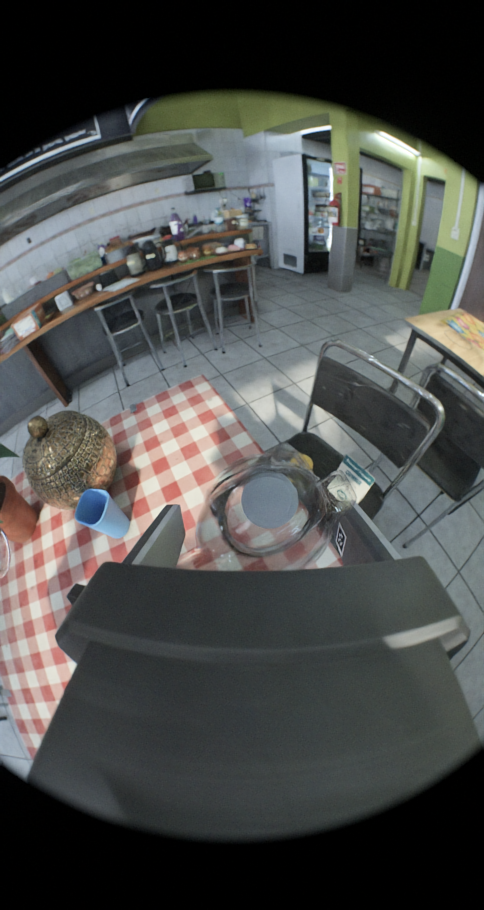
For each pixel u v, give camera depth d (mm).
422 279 3456
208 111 1081
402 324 2172
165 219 2574
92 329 1801
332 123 771
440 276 1382
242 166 2131
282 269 3479
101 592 51
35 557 424
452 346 684
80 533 448
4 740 453
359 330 2092
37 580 395
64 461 353
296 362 1847
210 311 2239
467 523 998
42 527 464
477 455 534
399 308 2433
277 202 2458
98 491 384
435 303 1618
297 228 2580
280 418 1540
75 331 1726
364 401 582
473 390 439
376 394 540
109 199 1932
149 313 1968
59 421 376
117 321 1502
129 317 1604
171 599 50
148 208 2313
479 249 875
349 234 1983
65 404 1927
